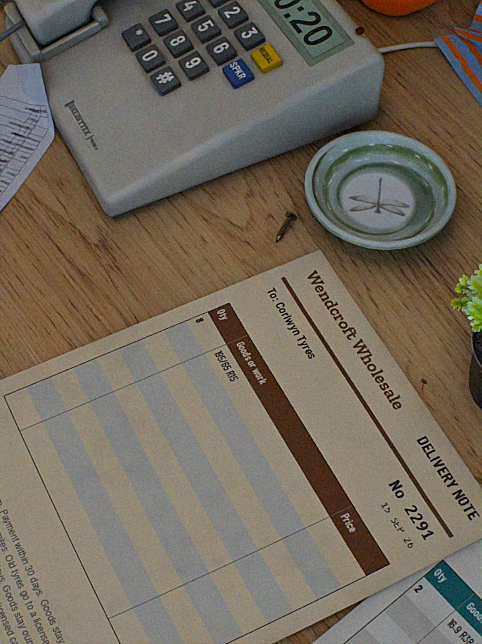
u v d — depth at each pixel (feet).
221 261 2.344
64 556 1.979
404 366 2.210
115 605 1.929
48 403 2.152
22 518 2.019
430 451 2.102
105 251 2.355
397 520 2.023
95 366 2.197
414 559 1.976
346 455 2.097
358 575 1.960
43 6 2.487
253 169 2.483
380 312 2.279
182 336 2.238
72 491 2.051
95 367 2.196
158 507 2.035
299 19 2.455
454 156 2.514
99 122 2.436
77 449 2.099
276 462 2.088
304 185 2.366
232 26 2.481
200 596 1.941
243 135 2.370
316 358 2.215
